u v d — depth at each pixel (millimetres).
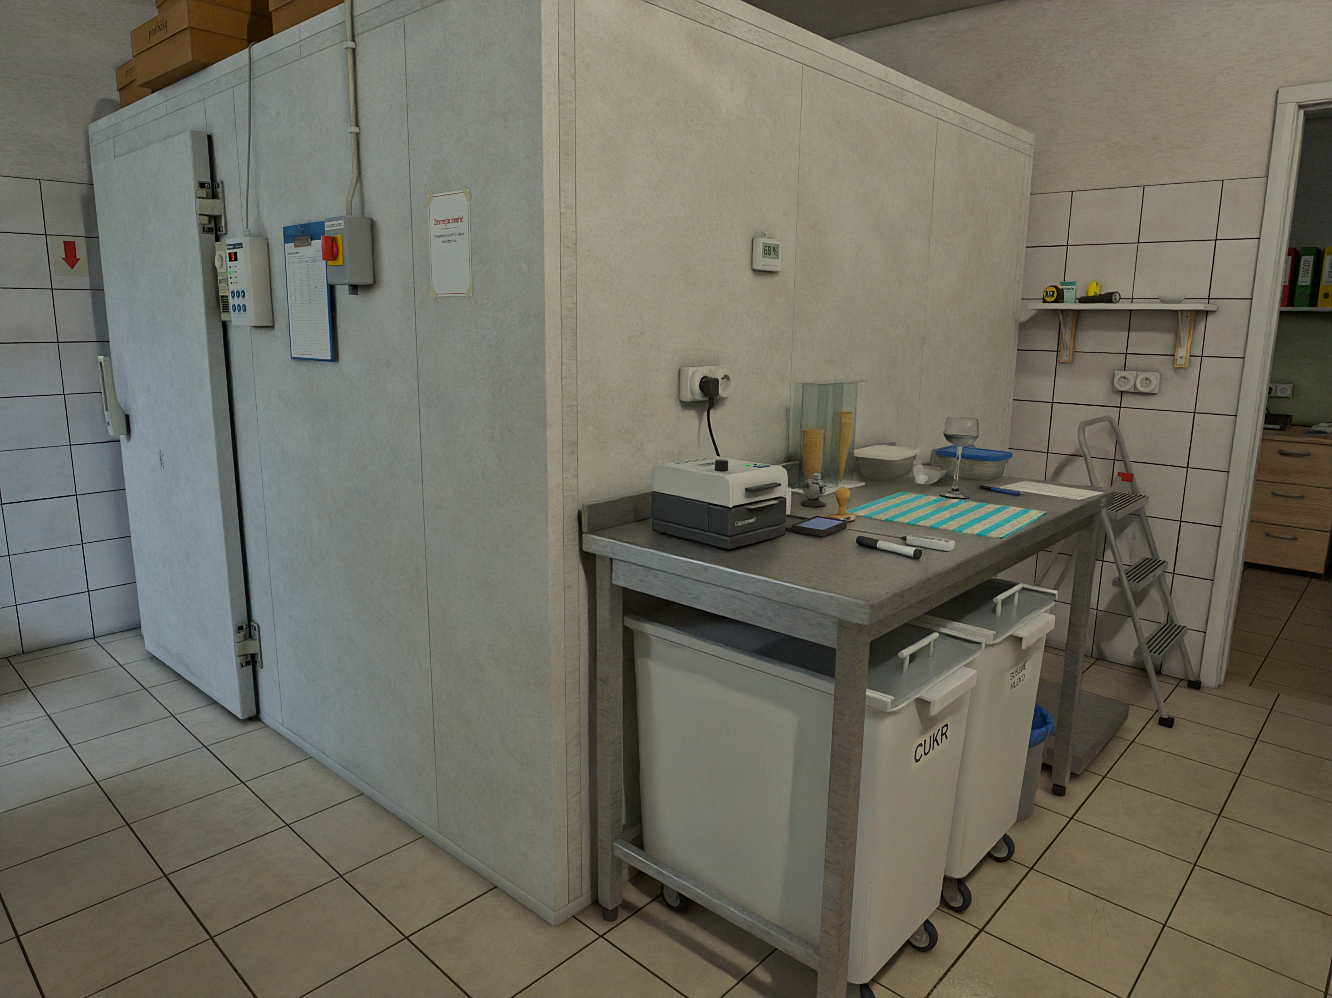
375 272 2020
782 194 2141
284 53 2164
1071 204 3298
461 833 2116
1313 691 3166
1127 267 3199
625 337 1812
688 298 1940
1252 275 2944
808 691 1555
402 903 1975
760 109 2032
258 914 1929
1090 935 1888
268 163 2298
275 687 2750
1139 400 3236
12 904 1939
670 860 1887
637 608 1961
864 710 1436
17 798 2370
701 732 1754
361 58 1938
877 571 1512
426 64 1783
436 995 1705
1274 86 2830
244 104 2344
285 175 2244
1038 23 3285
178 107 2638
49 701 2974
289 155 2216
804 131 2172
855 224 2408
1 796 2378
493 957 1811
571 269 1678
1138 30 3068
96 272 3392
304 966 1775
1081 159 3256
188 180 2510
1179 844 2223
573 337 1707
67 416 3390
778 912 1699
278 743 2711
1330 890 2036
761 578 1479
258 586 2726
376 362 2071
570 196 1650
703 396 1955
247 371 2560
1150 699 3094
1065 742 2416
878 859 1541
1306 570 4577
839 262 2375
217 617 2833
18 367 3247
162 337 2815
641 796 1923
